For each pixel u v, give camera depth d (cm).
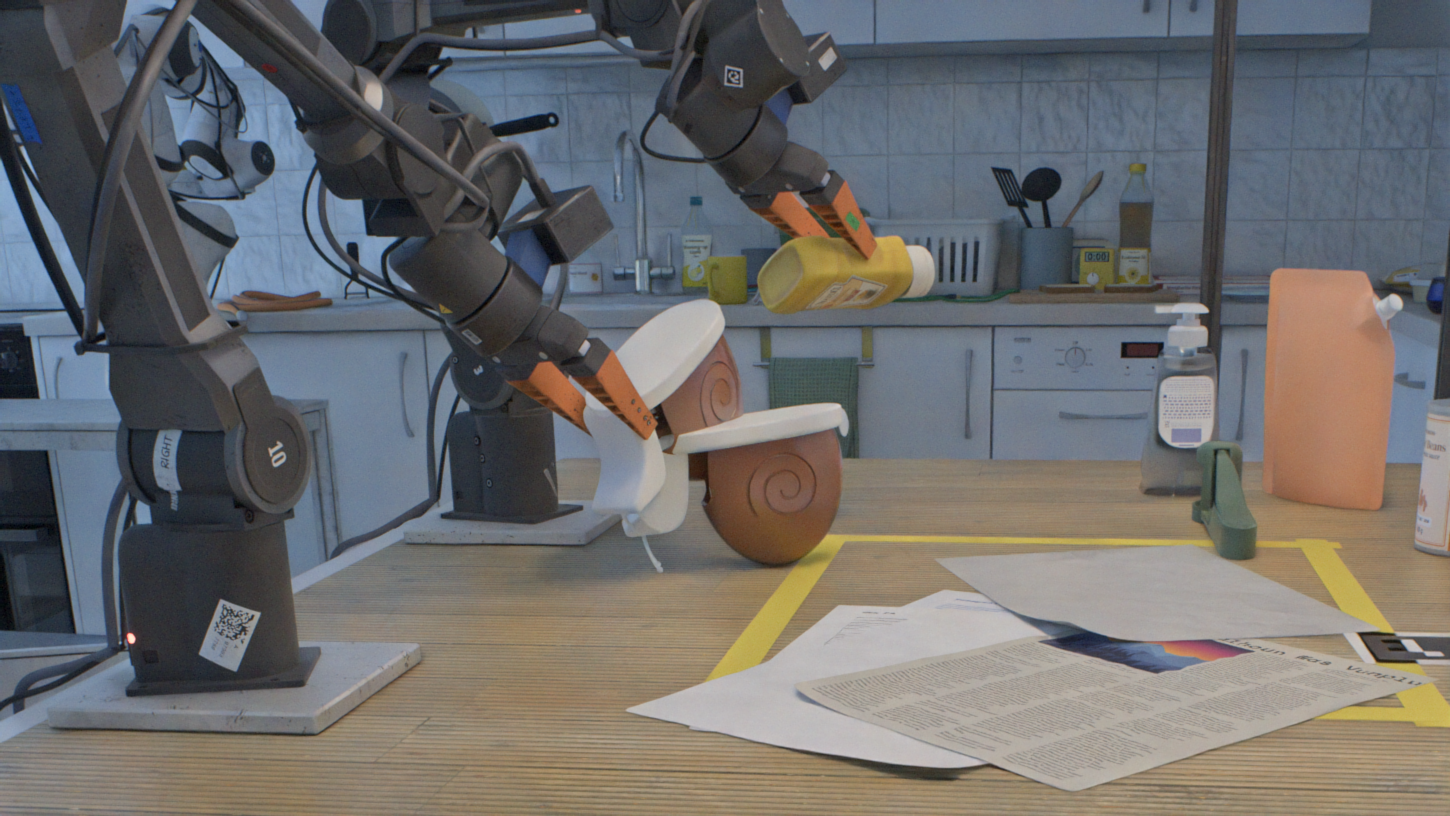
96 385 372.1
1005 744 84.0
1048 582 120.7
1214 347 168.8
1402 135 371.4
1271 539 135.5
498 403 136.9
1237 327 335.4
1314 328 148.0
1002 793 77.7
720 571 126.2
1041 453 348.9
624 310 348.9
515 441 139.0
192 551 89.8
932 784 79.0
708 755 83.7
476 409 139.3
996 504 152.9
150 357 85.2
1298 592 116.7
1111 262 361.2
